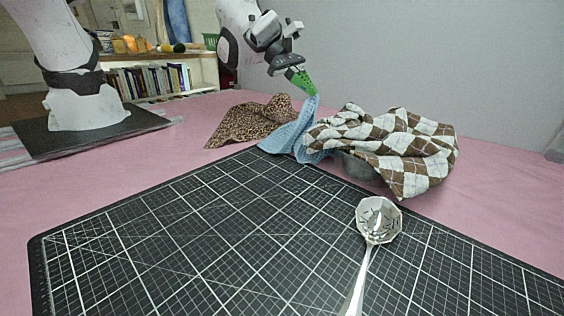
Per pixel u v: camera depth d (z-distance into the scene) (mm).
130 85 1237
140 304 225
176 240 296
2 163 416
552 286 262
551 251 310
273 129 672
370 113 835
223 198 376
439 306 236
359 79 814
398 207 374
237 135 591
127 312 219
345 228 327
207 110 820
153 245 288
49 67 488
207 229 314
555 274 279
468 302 241
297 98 1012
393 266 275
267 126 678
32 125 563
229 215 341
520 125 604
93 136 520
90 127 553
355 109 462
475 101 642
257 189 402
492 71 599
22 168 436
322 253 287
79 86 516
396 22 686
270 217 340
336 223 335
